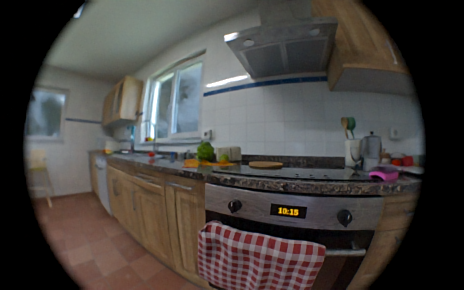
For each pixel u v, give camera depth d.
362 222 0.234
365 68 0.401
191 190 0.519
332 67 0.605
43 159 0.968
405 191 0.166
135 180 0.835
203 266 0.396
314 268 0.228
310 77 0.814
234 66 1.113
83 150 1.936
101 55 1.417
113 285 0.467
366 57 0.383
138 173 0.817
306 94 0.837
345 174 0.365
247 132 1.058
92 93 2.004
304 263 0.242
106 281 0.471
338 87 0.668
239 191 0.420
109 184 1.202
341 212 0.264
